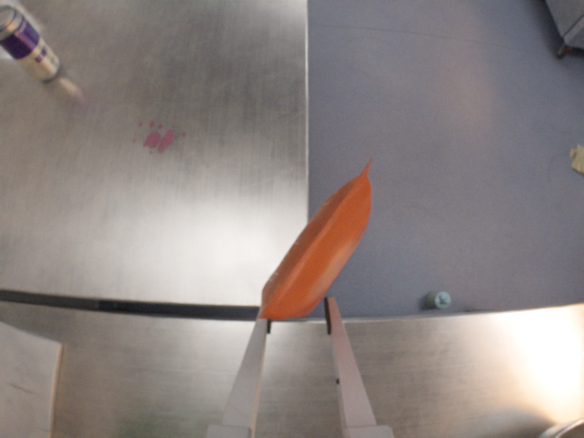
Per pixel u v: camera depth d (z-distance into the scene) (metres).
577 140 1.531
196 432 0.364
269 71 0.472
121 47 0.476
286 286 0.135
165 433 0.361
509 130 1.514
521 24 1.711
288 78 0.471
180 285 0.396
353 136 1.458
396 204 1.393
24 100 0.449
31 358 0.361
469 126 1.504
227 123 0.449
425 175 1.430
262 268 0.405
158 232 0.410
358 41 1.590
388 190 1.406
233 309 1.263
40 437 0.336
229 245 0.410
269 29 0.492
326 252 0.147
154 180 0.426
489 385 0.391
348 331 0.403
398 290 1.308
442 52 1.605
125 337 0.387
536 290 1.329
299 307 0.148
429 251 1.351
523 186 1.445
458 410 0.383
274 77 0.470
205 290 0.396
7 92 0.452
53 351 0.366
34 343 0.366
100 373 0.374
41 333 0.380
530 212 1.415
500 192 1.431
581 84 1.632
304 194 0.430
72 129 0.439
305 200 0.428
